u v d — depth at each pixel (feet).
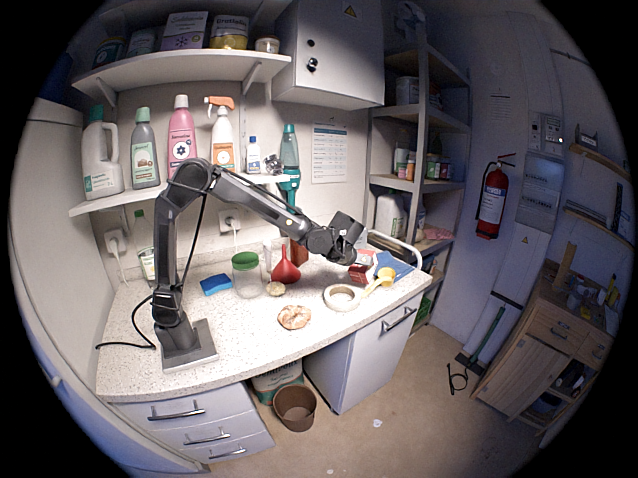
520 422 1.621
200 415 1.238
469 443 1.828
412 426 2.593
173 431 1.102
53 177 0.716
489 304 3.582
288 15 1.755
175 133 1.625
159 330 1.157
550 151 2.019
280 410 2.807
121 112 1.516
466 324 4.279
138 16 0.836
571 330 1.278
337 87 2.154
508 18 1.516
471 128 3.475
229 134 1.922
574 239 1.993
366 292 2.165
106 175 1.303
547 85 1.662
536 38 1.252
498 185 2.963
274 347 1.504
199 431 1.277
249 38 1.983
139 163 1.512
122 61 0.870
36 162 0.398
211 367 1.240
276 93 2.318
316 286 2.323
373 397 3.339
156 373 1.048
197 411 1.064
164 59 1.143
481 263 3.895
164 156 2.016
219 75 1.861
